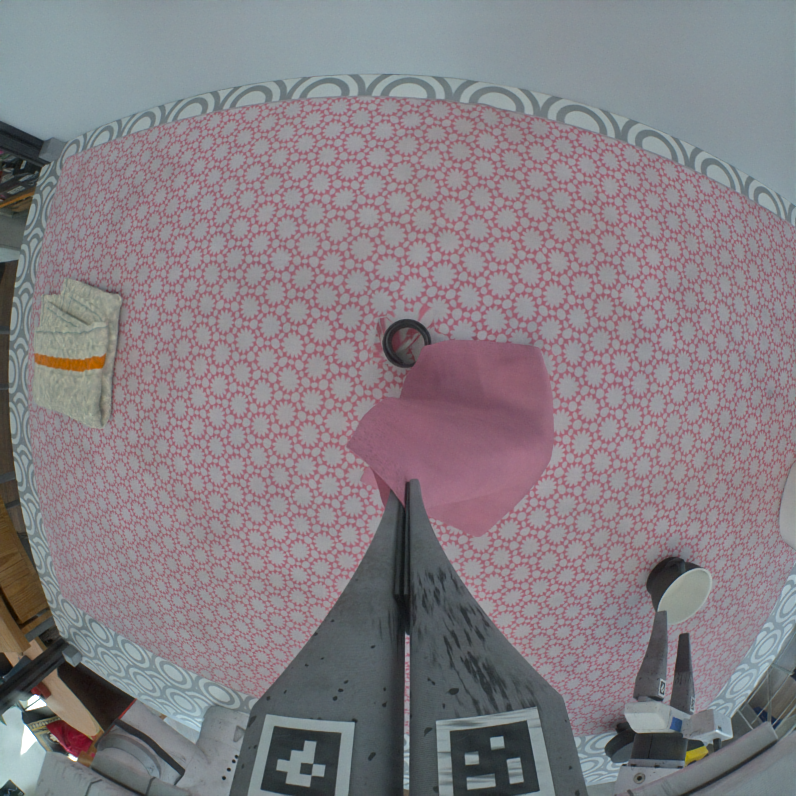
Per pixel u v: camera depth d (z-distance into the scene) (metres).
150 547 0.437
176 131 0.356
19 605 0.511
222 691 0.471
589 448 0.364
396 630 0.074
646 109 0.276
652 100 0.257
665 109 0.261
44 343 0.390
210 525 0.418
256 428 0.394
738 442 0.343
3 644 0.473
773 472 0.340
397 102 0.332
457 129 0.331
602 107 0.304
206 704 0.485
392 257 0.358
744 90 0.168
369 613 0.074
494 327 0.358
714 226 0.312
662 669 0.235
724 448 0.346
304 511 0.402
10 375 0.440
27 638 0.482
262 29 0.239
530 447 0.271
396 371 0.371
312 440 0.390
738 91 0.174
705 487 0.354
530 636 0.399
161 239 0.377
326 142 0.346
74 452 0.434
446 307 0.358
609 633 0.390
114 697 0.819
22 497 0.474
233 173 0.359
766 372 0.327
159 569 0.441
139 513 0.431
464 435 0.206
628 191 0.322
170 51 0.243
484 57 0.275
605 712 0.411
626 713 0.219
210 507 0.415
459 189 0.341
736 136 0.239
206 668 0.464
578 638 0.394
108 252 0.387
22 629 0.482
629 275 0.336
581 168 0.324
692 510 0.360
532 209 0.337
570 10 0.177
